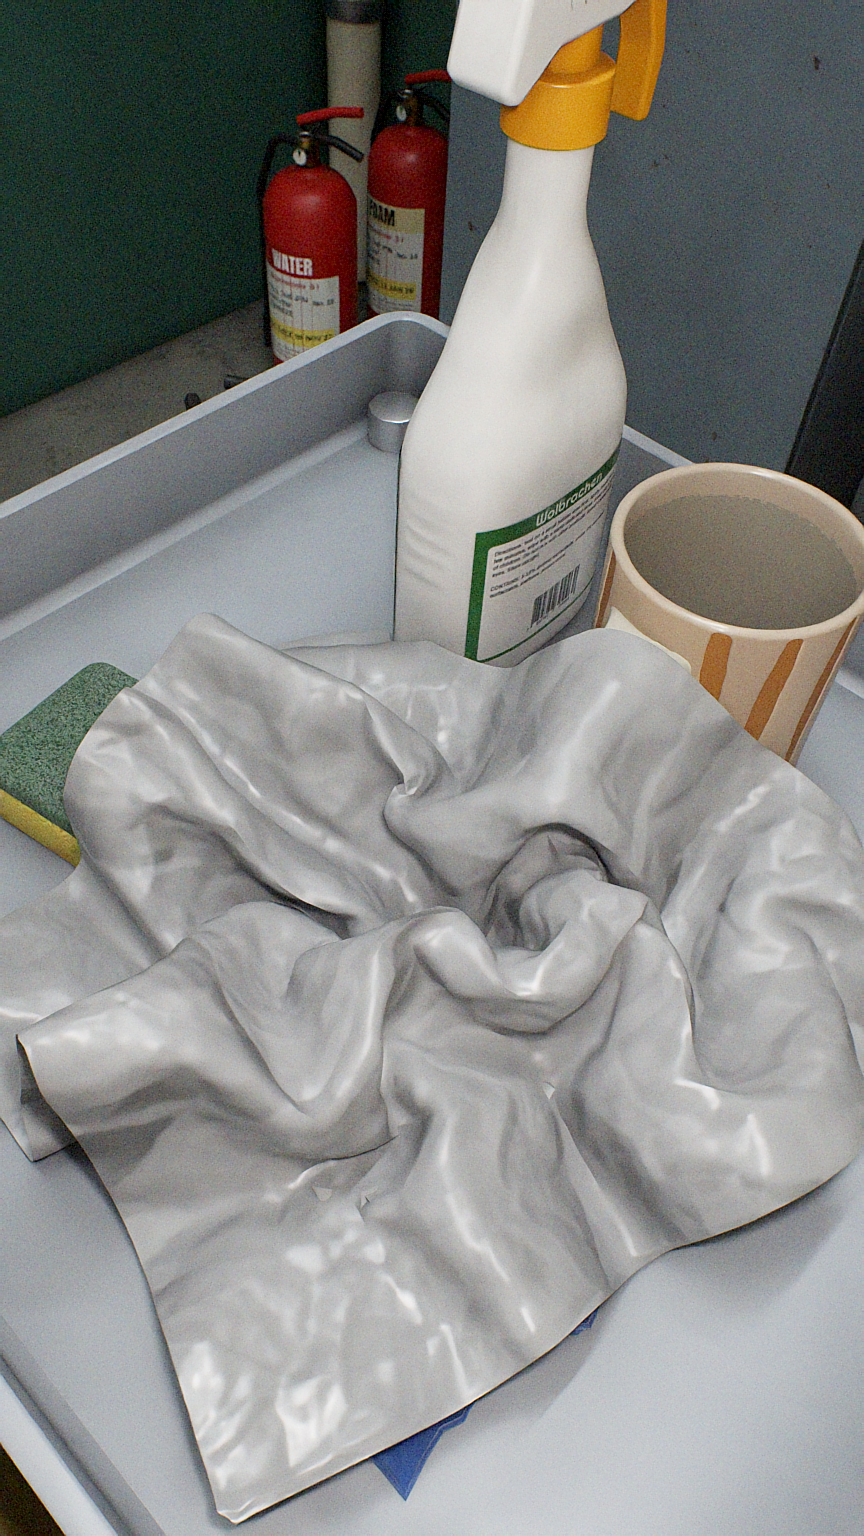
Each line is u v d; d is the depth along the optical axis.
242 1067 0.295
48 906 0.403
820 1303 0.344
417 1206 0.314
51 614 0.511
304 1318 0.308
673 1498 0.311
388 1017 0.343
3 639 0.500
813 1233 0.356
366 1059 0.307
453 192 1.599
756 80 1.223
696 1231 0.327
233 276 2.309
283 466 0.577
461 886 0.368
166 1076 0.297
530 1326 0.298
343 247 1.940
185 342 2.285
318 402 0.570
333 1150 0.319
